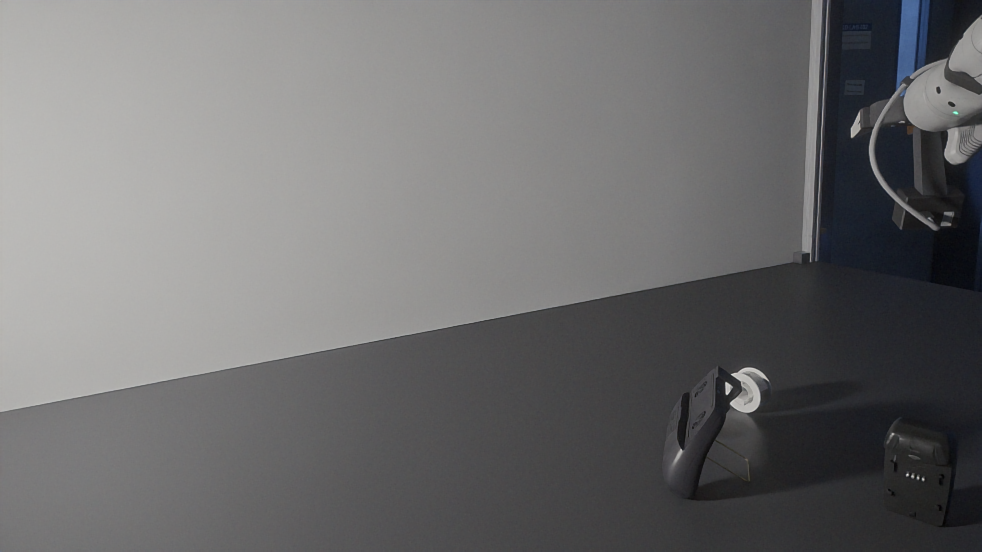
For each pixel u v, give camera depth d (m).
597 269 1.446
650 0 1.373
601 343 1.175
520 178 1.332
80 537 0.692
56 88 0.998
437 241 1.286
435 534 0.656
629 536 0.632
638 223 1.467
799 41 1.552
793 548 0.599
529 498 0.707
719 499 0.681
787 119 1.582
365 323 1.260
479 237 1.320
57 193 1.023
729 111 1.509
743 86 1.511
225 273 1.143
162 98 1.055
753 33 1.494
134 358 1.111
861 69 2.714
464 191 1.289
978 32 0.624
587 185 1.397
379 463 0.804
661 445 0.800
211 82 1.079
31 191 1.009
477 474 0.763
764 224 1.616
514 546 0.629
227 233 1.132
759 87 1.530
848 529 0.620
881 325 1.168
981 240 2.912
